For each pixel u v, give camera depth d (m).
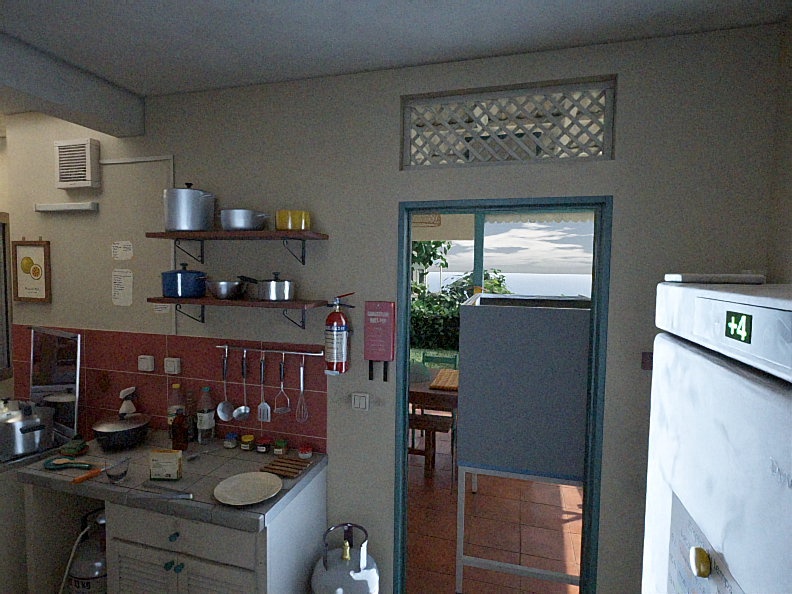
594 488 1.843
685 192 1.696
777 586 0.310
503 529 3.020
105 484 1.852
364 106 2.042
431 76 1.947
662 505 0.554
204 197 2.128
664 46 1.690
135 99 2.333
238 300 2.058
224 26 1.660
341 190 2.096
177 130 2.341
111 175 2.482
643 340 1.764
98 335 2.558
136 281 2.471
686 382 0.488
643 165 1.732
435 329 10.027
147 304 2.458
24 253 2.691
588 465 1.926
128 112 2.294
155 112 2.375
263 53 1.866
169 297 2.132
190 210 2.085
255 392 2.278
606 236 1.780
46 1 1.517
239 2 1.507
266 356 2.248
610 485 1.827
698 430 0.452
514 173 1.870
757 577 0.336
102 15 1.598
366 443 2.127
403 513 2.172
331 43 1.775
